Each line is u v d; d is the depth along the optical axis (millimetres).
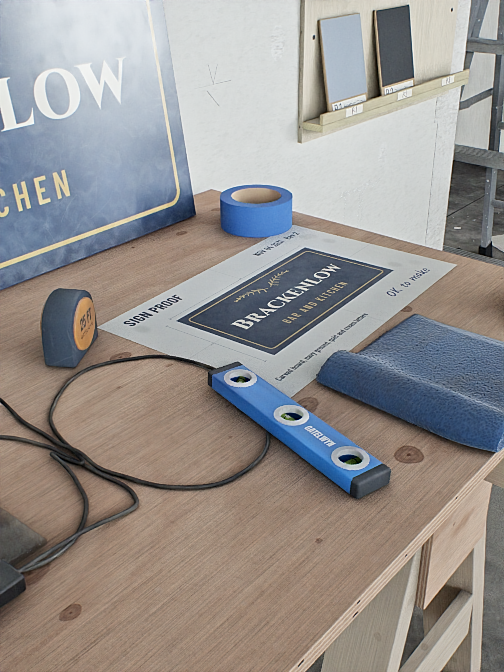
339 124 1629
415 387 802
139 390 856
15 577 594
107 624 580
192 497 703
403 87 1801
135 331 973
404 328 958
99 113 1144
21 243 1082
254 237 1241
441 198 2233
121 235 1210
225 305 1034
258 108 1518
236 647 562
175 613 589
